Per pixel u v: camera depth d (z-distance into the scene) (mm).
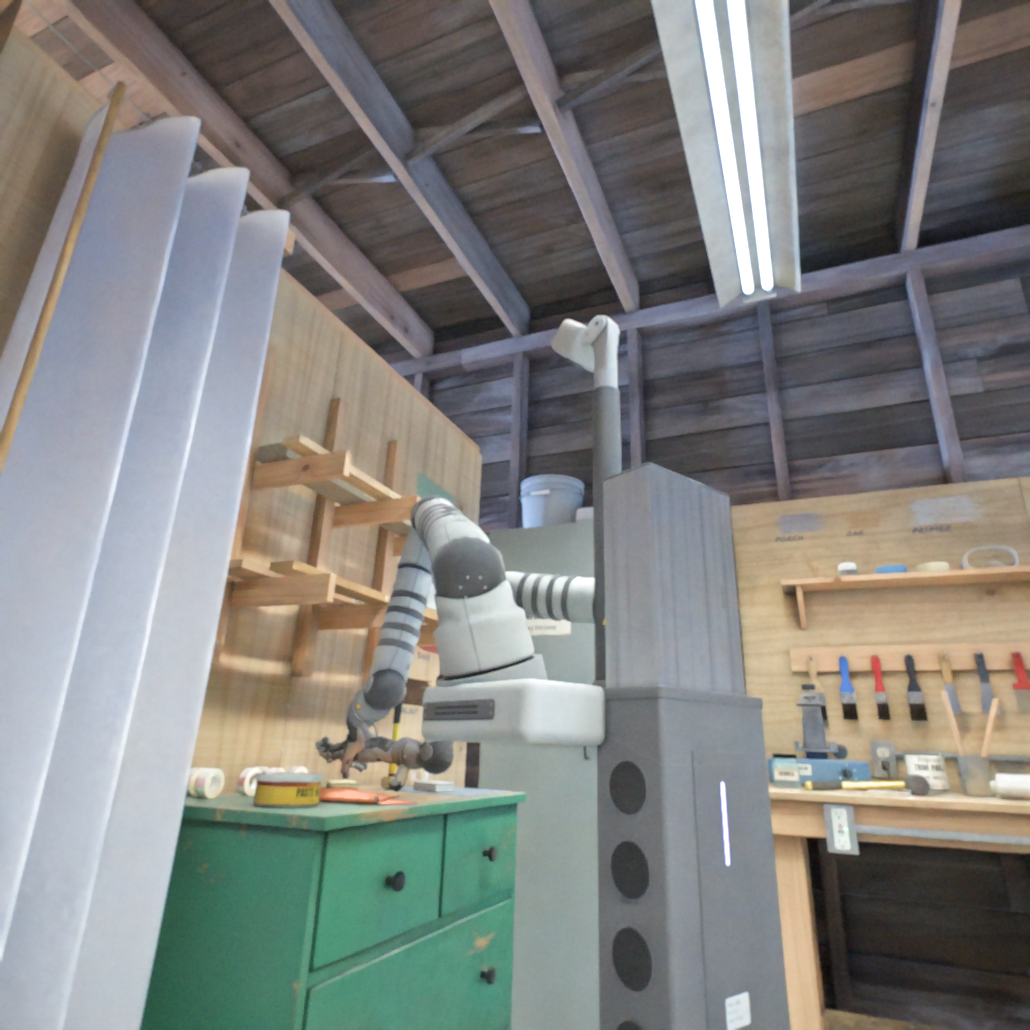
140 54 2219
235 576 1446
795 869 1813
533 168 2818
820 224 3064
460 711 955
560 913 2146
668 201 2964
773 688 2507
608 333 1304
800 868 1809
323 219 3055
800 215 3015
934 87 2170
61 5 2014
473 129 2500
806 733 2336
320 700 1752
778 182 1813
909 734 2293
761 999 843
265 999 1000
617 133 2646
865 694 2383
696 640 973
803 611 2492
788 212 1895
